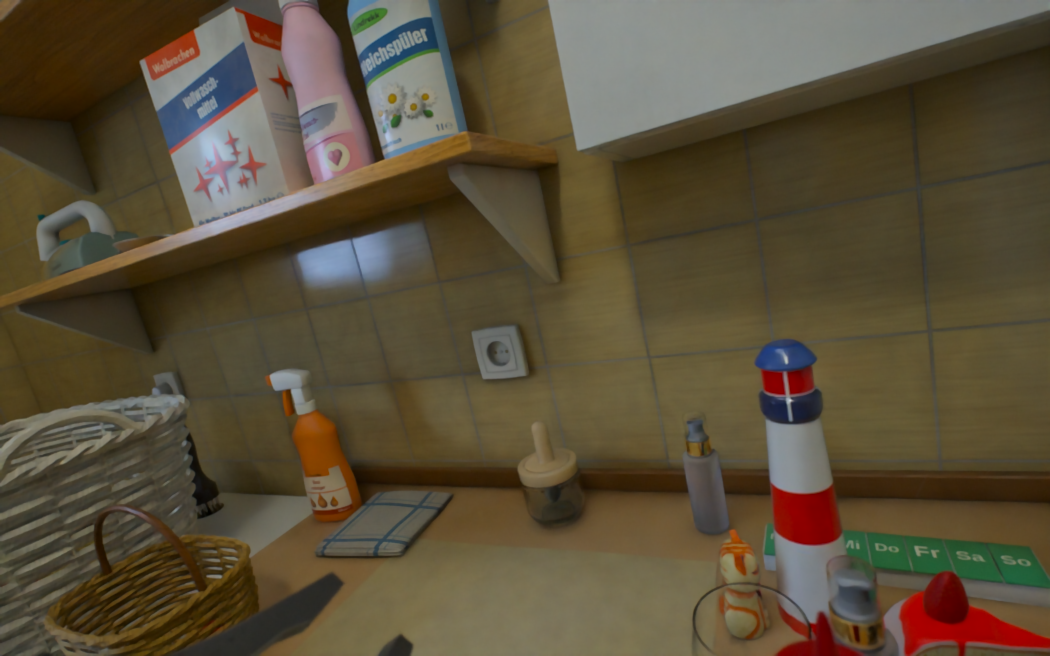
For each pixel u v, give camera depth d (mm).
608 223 627
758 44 375
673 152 576
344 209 620
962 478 526
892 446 559
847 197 518
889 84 452
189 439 944
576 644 455
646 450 684
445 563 620
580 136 446
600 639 454
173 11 740
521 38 614
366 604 575
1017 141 455
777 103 421
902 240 508
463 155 450
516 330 710
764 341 586
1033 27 342
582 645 452
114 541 636
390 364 837
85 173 1044
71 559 597
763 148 538
